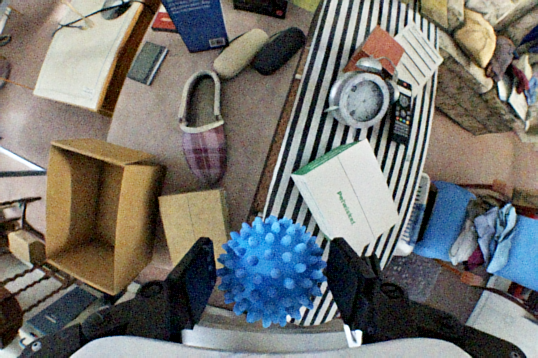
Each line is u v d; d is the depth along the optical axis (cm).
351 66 31.8
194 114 37.6
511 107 71.0
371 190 26.9
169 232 33.1
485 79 68.9
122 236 27.7
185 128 32.1
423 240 108.4
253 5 34.5
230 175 41.2
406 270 130.0
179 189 40.7
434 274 134.1
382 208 27.4
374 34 26.2
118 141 38.2
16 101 89.8
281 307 7.8
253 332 38.9
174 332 5.7
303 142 35.9
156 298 5.1
